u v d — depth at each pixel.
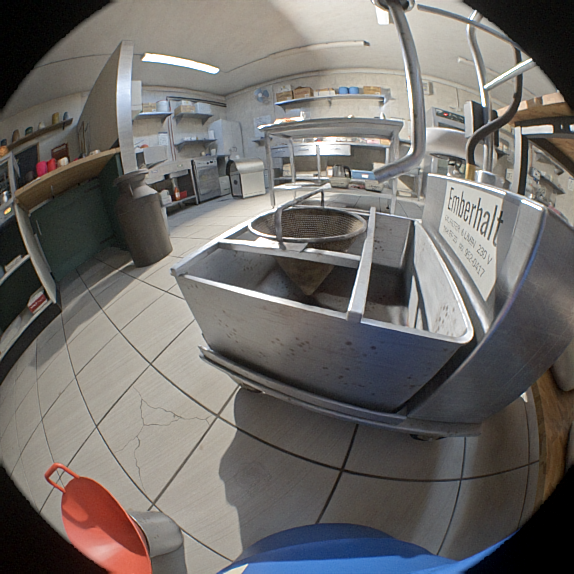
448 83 1.155
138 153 0.996
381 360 0.162
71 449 0.157
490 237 0.106
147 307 0.719
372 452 0.271
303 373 0.238
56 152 0.757
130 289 0.858
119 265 1.188
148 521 0.084
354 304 0.142
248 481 0.241
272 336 0.214
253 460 0.281
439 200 0.247
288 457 0.287
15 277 0.427
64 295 0.900
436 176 0.251
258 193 2.919
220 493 0.212
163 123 2.144
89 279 1.067
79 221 1.012
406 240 0.418
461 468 0.161
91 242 1.195
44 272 0.625
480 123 0.154
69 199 0.834
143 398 0.379
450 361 0.151
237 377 0.308
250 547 0.099
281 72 2.209
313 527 0.138
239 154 3.785
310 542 0.086
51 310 0.622
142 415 0.336
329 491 0.216
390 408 0.211
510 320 0.079
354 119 1.075
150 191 0.932
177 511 0.153
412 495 0.162
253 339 0.238
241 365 0.293
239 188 2.770
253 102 3.010
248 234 0.403
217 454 0.287
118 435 0.268
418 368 0.147
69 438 0.182
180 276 0.223
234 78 2.234
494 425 0.197
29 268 0.577
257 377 0.280
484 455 0.152
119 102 0.562
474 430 0.147
